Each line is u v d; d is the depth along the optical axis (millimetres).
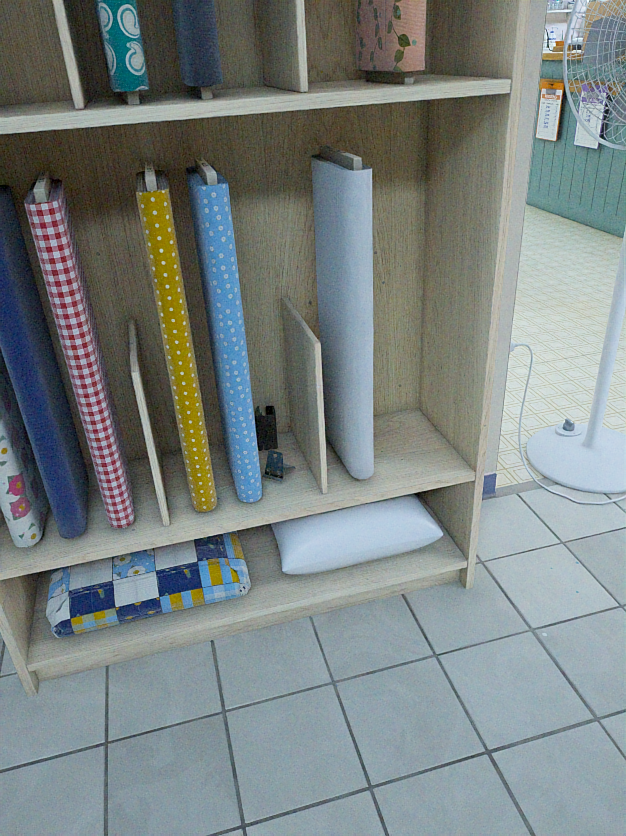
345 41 1063
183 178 1098
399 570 1320
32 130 776
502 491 1656
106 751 1098
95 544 1101
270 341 1281
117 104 856
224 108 819
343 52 1070
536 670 1190
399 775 1034
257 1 1004
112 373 1228
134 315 1186
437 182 1168
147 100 897
